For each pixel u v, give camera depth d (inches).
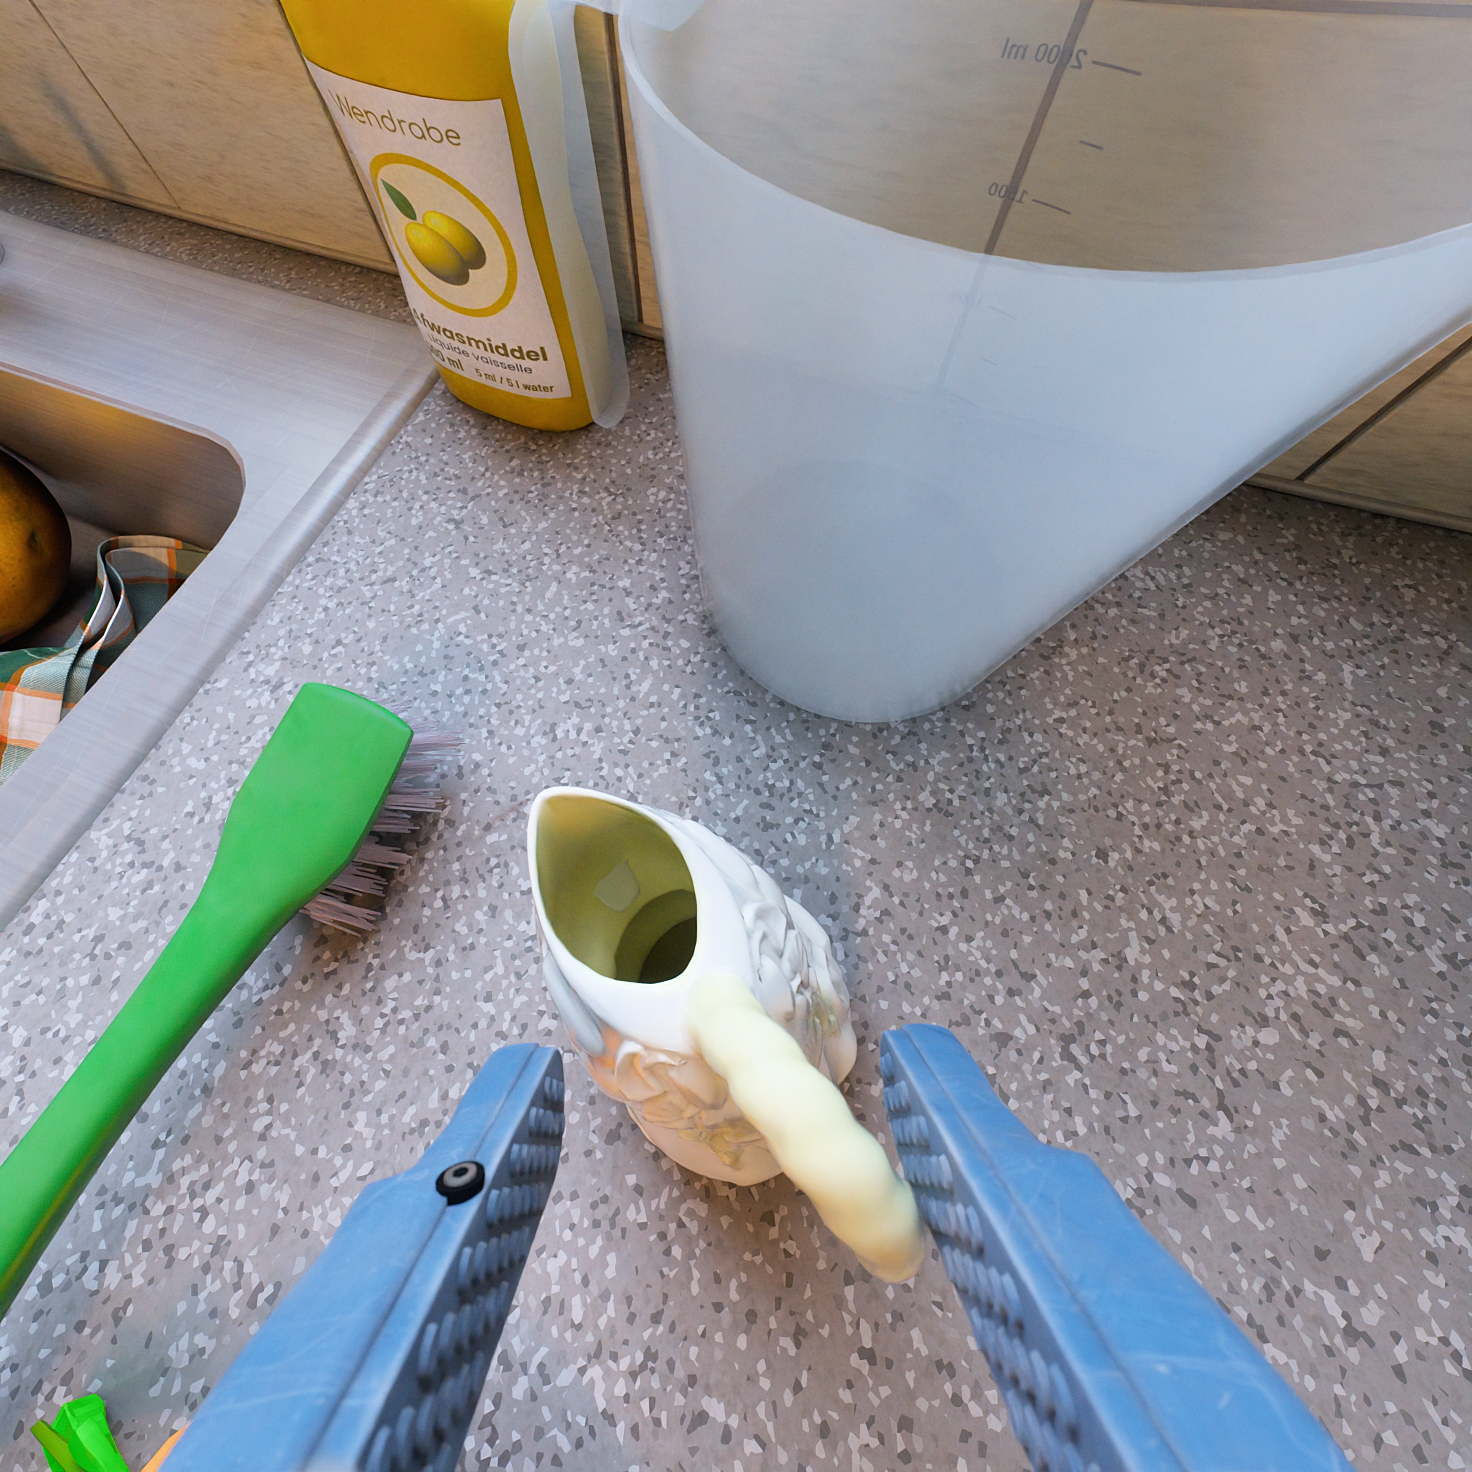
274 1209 7.42
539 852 4.82
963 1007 8.07
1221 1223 7.15
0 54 14.70
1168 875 8.71
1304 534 11.16
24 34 14.00
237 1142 7.70
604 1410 6.64
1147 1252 2.48
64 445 16.21
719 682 10.21
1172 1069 7.74
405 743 8.10
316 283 15.25
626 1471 6.47
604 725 9.94
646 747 9.75
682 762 9.63
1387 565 10.83
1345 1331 6.81
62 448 16.42
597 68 10.18
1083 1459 2.11
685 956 8.30
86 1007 8.41
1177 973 8.19
